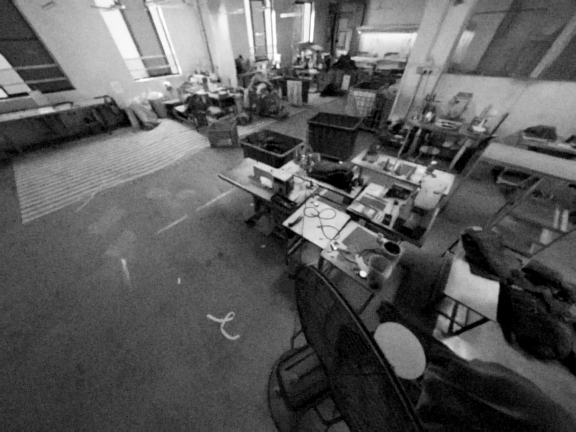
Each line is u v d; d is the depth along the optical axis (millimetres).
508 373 1269
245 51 8121
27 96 4779
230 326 1870
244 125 5778
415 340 1243
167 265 2378
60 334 1862
